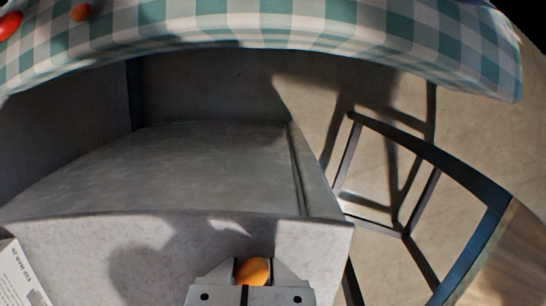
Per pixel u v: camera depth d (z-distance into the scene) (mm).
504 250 210
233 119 785
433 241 1082
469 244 255
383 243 1132
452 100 641
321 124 826
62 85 406
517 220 183
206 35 218
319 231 231
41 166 442
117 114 680
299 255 250
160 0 148
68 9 127
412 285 1272
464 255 263
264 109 810
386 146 840
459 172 269
